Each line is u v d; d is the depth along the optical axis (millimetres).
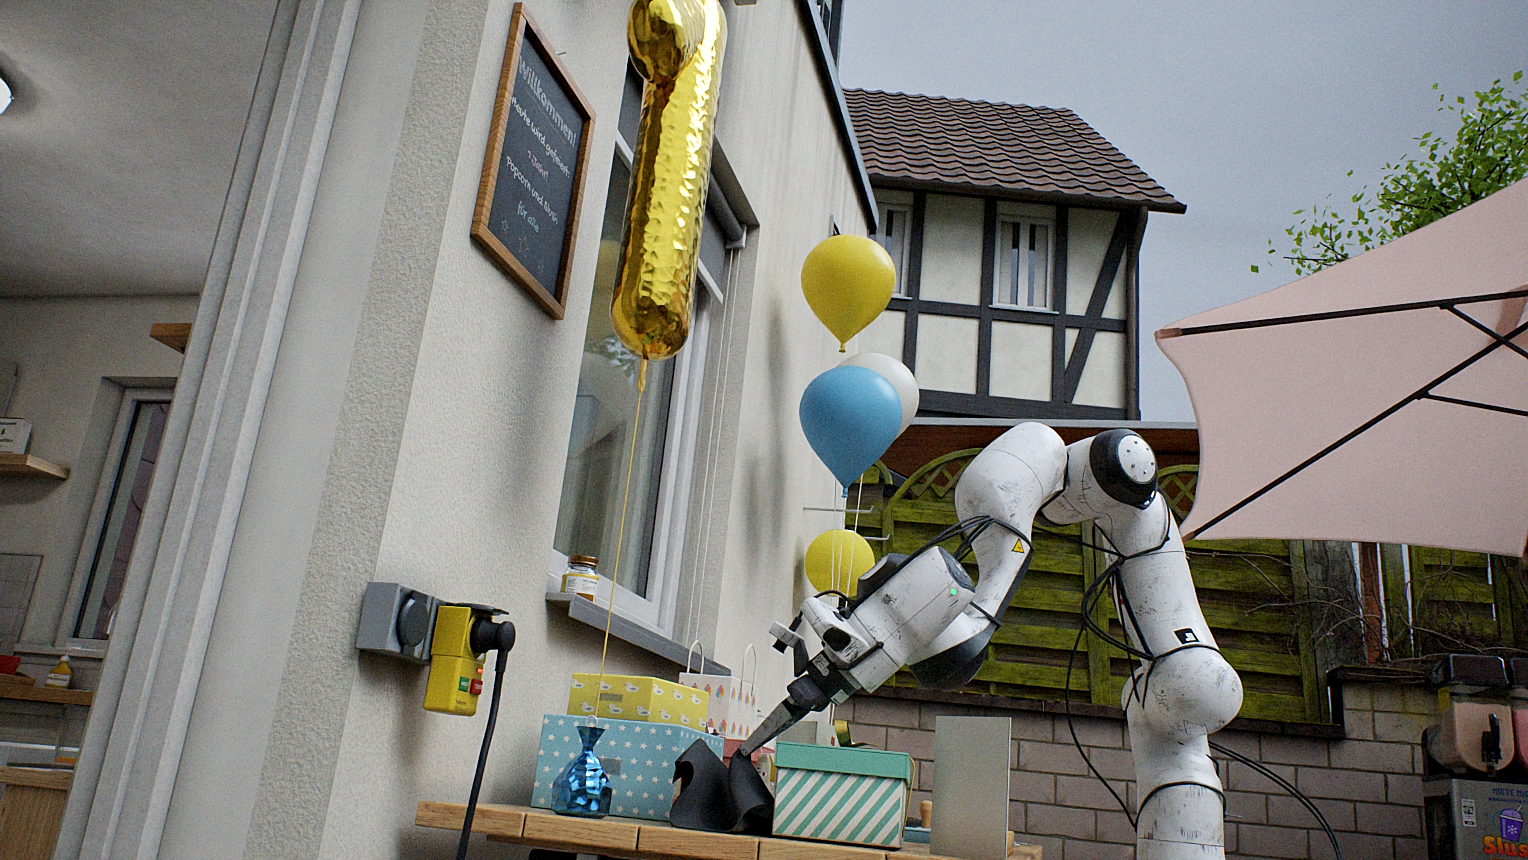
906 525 5812
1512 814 4253
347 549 1320
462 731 1498
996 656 5508
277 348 1429
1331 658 5136
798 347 3316
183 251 4265
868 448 2671
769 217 2972
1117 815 5059
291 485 1366
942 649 1409
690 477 2705
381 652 1287
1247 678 5221
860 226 4254
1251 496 4246
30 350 4788
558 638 1777
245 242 1444
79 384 4669
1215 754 5045
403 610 1278
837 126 3807
